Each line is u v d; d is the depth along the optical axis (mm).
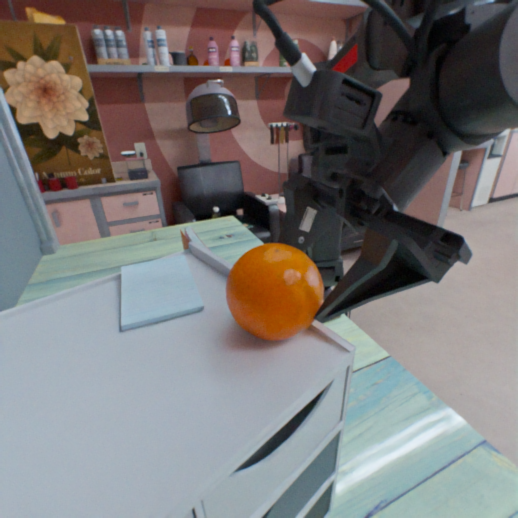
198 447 164
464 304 1959
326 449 260
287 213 276
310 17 2417
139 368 216
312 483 264
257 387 198
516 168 3696
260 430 171
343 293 198
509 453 1123
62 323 268
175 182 2508
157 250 1001
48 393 200
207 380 204
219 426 174
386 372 507
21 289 785
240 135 2569
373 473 368
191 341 240
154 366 218
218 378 206
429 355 1575
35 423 180
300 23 2405
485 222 3264
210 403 188
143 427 175
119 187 1919
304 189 261
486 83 149
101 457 161
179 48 2147
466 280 2221
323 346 229
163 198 2520
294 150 2829
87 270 890
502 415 1259
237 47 2048
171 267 336
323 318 213
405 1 196
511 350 1584
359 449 395
